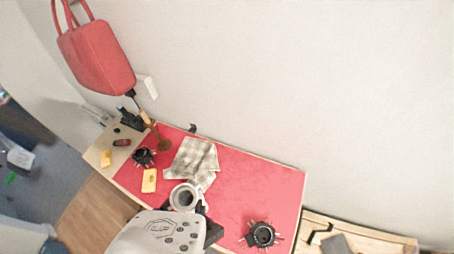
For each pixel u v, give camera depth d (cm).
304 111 29.7
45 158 151.6
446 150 15.7
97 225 105.2
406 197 32.5
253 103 34.4
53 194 120.2
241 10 19.6
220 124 47.4
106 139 56.3
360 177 37.1
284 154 45.4
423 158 20.8
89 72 30.3
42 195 117.9
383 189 35.8
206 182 42.1
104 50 27.7
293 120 33.0
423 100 14.6
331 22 15.6
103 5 26.3
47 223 99.0
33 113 68.6
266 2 17.4
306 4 15.4
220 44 25.9
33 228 73.9
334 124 28.4
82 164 145.4
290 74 24.8
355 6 12.5
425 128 17.0
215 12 21.3
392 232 59.6
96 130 125.5
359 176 37.0
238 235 34.3
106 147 53.7
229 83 32.7
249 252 31.5
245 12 19.7
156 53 34.0
